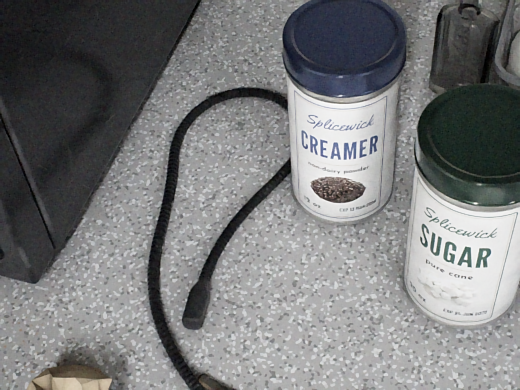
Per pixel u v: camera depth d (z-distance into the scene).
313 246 0.664
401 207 0.681
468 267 0.561
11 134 0.565
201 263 0.661
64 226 0.657
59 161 0.629
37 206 0.620
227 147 0.729
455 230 0.538
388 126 0.612
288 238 0.670
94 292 0.652
